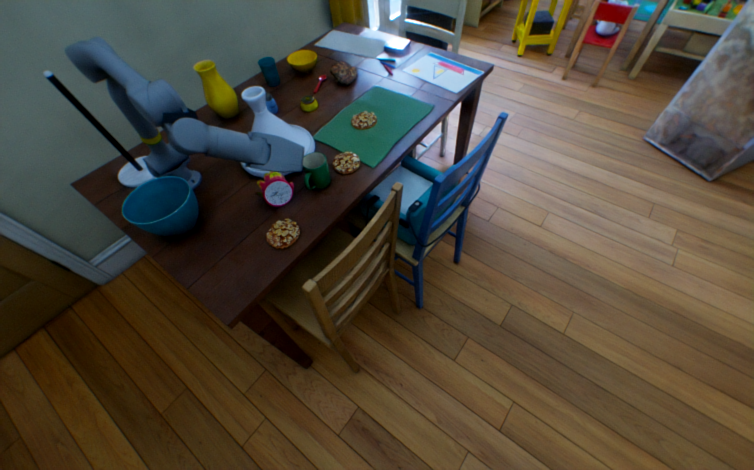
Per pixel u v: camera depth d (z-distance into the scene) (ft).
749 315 4.856
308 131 3.917
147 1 4.411
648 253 5.521
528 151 7.091
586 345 4.729
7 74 3.741
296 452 4.179
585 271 5.395
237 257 2.943
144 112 1.891
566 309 5.047
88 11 4.019
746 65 5.214
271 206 3.268
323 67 4.754
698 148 6.221
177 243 3.071
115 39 4.337
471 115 5.070
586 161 6.823
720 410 4.199
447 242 5.864
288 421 4.384
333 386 4.603
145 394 4.680
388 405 4.429
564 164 6.812
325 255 4.081
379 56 4.846
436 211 3.212
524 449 4.069
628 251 5.565
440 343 4.862
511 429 4.193
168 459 4.219
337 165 3.486
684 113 6.209
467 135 5.411
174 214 2.761
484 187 6.560
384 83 4.424
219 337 5.096
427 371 4.649
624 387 4.399
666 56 8.888
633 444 4.040
